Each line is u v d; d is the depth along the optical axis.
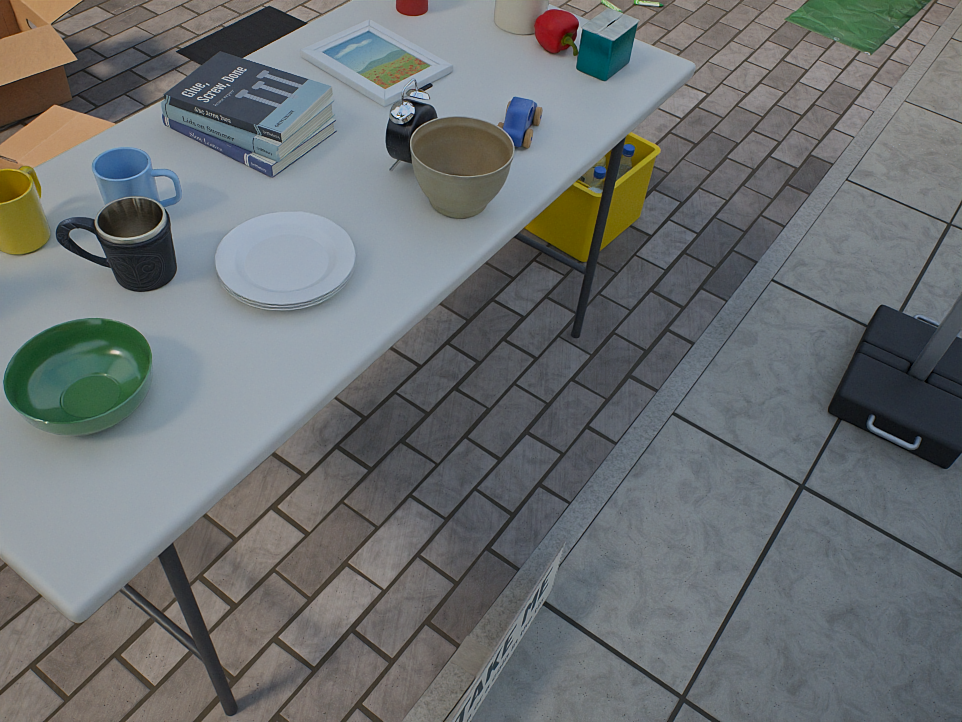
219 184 1.402
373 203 1.398
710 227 2.590
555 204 2.381
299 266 1.268
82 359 1.127
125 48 3.003
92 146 1.443
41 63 2.522
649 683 1.668
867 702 1.674
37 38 2.552
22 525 0.982
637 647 1.714
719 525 1.912
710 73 3.171
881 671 1.717
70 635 1.651
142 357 1.118
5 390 1.029
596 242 2.006
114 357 1.132
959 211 2.728
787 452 2.056
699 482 1.984
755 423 2.108
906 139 2.976
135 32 3.076
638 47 1.785
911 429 2.032
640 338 2.268
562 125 1.581
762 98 3.085
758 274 2.463
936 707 1.678
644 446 2.037
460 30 1.779
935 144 2.968
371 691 1.623
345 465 1.946
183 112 1.438
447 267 1.311
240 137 1.410
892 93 3.166
